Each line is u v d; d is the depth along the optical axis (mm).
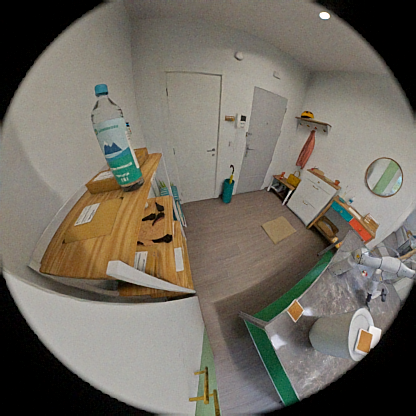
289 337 252
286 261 1185
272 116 1376
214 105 1120
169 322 161
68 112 168
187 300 413
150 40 424
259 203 2120
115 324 51
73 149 235
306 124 1390
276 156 1959
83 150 290
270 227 1640
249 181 2212
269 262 1200
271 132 1571
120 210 232
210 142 1442
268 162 2010
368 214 659
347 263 362
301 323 293
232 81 951
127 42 323
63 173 198
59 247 118
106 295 263
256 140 1611
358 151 717
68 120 180
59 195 182
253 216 1839
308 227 1544
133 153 260
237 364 371
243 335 601
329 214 1323
